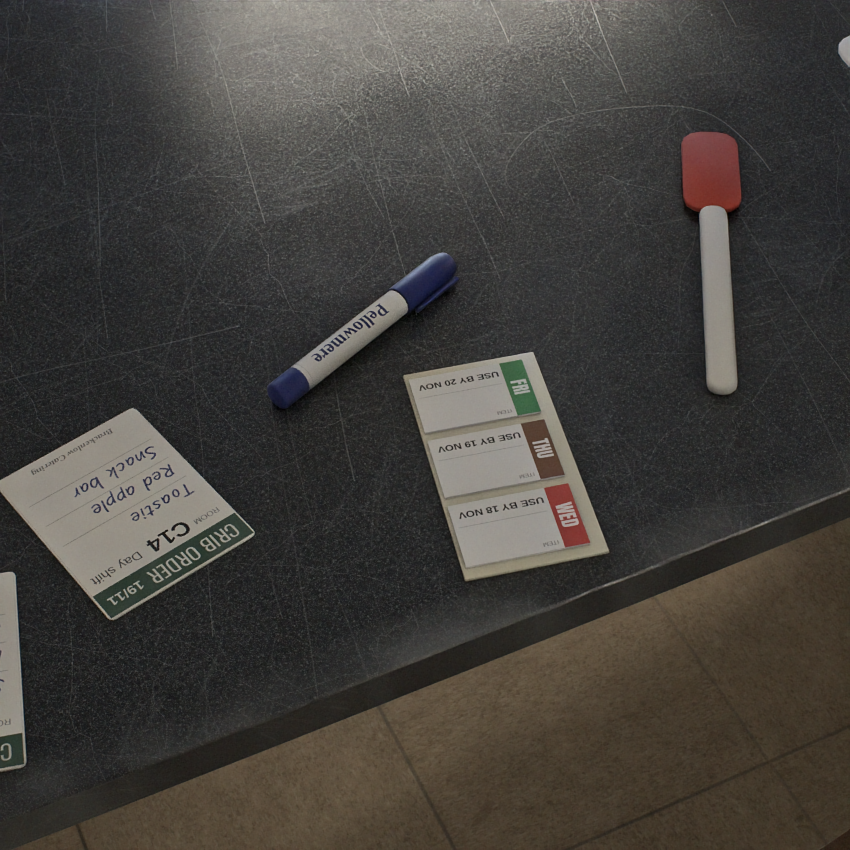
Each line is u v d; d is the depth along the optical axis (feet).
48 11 3.998
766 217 3.419
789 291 3.270
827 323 3.208
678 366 3.143
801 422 3.039
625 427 3.044
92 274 3.363
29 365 3.196
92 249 3.414
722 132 3.608
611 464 2.986
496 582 2.818
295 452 3.027
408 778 5.387
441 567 2.843
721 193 3.440
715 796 5.308
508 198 3.481
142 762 2.603
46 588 2.837
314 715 2.697
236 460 3.018
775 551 5.958
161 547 2.882
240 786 5.384
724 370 3.091
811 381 3.107
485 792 5.344
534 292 3.289
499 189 3.502
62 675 2.717
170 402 3.119
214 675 2.709
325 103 3.718
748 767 5.375
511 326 3.227
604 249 3.367
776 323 3.212
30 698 2.688
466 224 3.430
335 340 3.140
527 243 3.386
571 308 3.256
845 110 3.649
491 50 3.833
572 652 5.695
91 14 3.983
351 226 3.437
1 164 3.610
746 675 5.611
